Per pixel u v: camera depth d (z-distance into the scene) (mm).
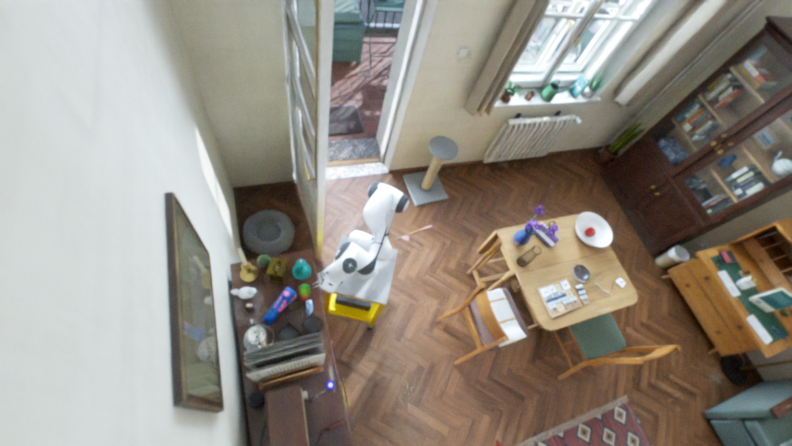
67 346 493
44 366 442
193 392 937
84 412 504
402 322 2898
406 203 1814
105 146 726
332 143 3575
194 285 1142
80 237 574
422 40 2408
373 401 2578
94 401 532
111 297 639
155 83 1190
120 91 862
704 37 3225
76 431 480
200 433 1000
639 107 3962
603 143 4468
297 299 1938
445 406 2678
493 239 2757
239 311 1840
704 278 3334
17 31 508
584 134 4119
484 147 3713
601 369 3124
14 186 447
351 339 2741
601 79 3366
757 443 2762
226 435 1290
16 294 418
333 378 1799
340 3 3840
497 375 2881
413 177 3580
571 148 4324
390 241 3216
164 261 959
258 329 1696
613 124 4121
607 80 3390
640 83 3214
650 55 3130
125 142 836
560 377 2957
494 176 3892
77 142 618
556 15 2661
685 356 3395
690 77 3587
